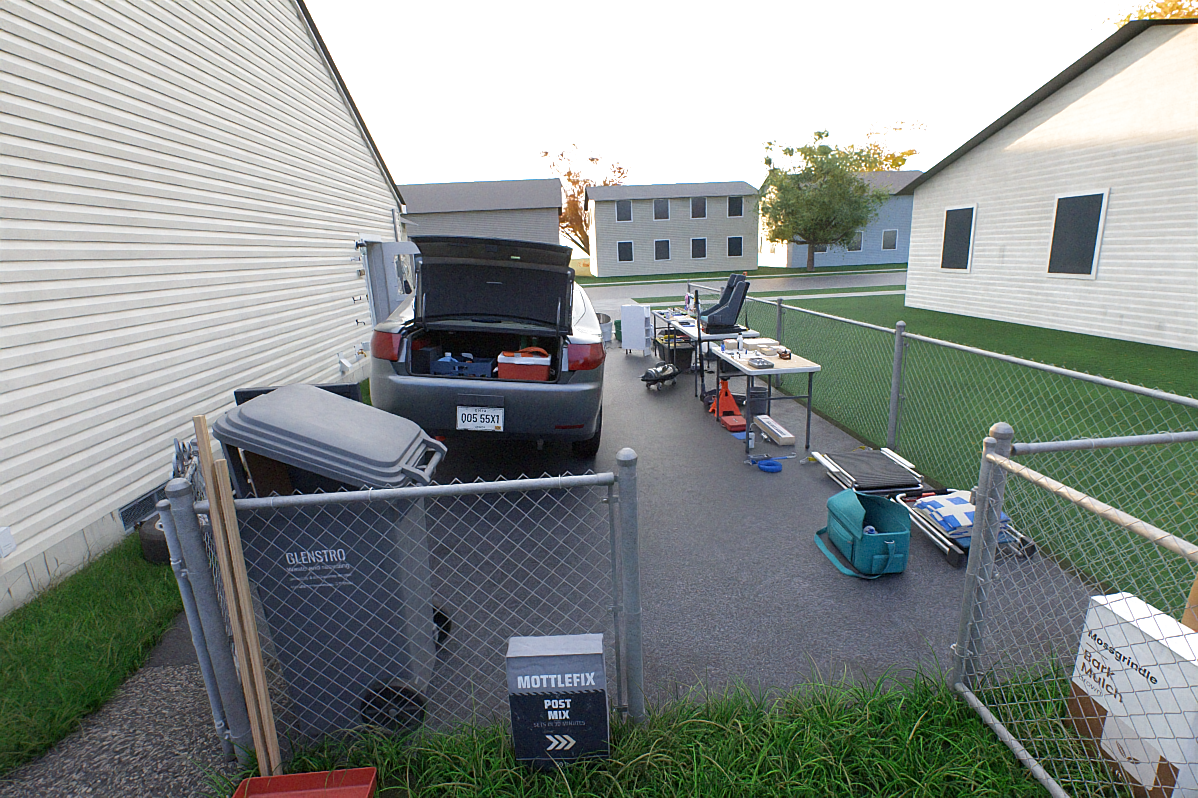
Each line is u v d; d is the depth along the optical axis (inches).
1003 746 75.42
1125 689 69.64
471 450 210.33
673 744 77.04
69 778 79.82
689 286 465.90
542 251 160.74
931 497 134.70
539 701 74.68
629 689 81.81
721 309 258.02
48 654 101.00
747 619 108.11
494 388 151.52
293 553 77.42
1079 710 76.60
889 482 158.34
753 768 75.15
